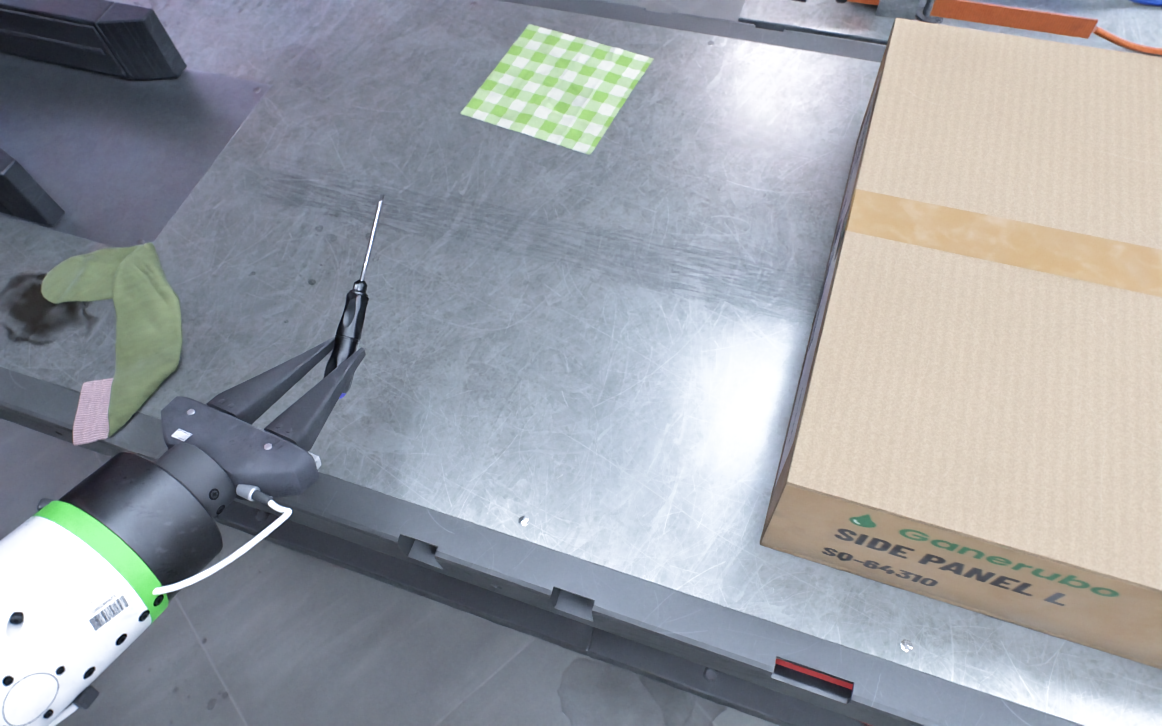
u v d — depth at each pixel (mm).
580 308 829
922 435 570
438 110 995
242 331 847
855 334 616
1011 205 666
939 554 576
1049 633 632
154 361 826
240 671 1381
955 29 779
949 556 573
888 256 650
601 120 963
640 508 715
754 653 647
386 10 1104
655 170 917
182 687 1375
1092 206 659
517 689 1331
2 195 910
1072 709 608
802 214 868
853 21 1019
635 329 810
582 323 819
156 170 980
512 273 858
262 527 1459
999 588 590
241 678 1375
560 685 1329
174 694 1370
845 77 969
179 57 1051
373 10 1106
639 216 884
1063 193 668
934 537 554
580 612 715
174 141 1004
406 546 744
